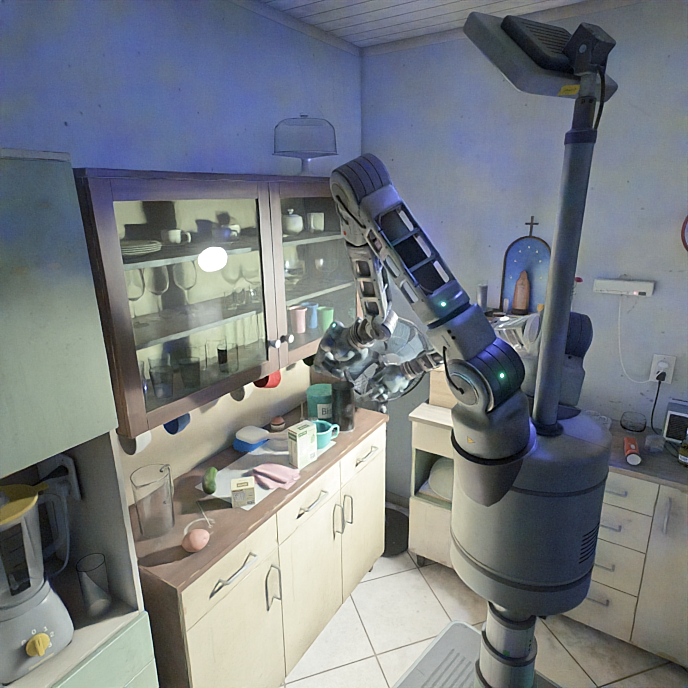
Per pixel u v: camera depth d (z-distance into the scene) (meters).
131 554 1.211
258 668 1.680
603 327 2.127
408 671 1.682
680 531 1.766
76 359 0.999
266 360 1.662
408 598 2.326
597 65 0.930
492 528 1.134
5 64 1.179
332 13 1.928
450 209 2.348
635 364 2.100
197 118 1.646
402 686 1.633
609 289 2.046
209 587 1.406
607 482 1.854
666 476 1.758
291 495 1.672
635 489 1.807
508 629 1.318
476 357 0.975
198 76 1.626
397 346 2.376
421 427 2.235
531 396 1.252
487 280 2.342
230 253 1.474
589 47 0.912
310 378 2.406
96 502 1.230
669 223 1.911
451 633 1.819
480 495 1.120
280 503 1.626
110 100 1.394
